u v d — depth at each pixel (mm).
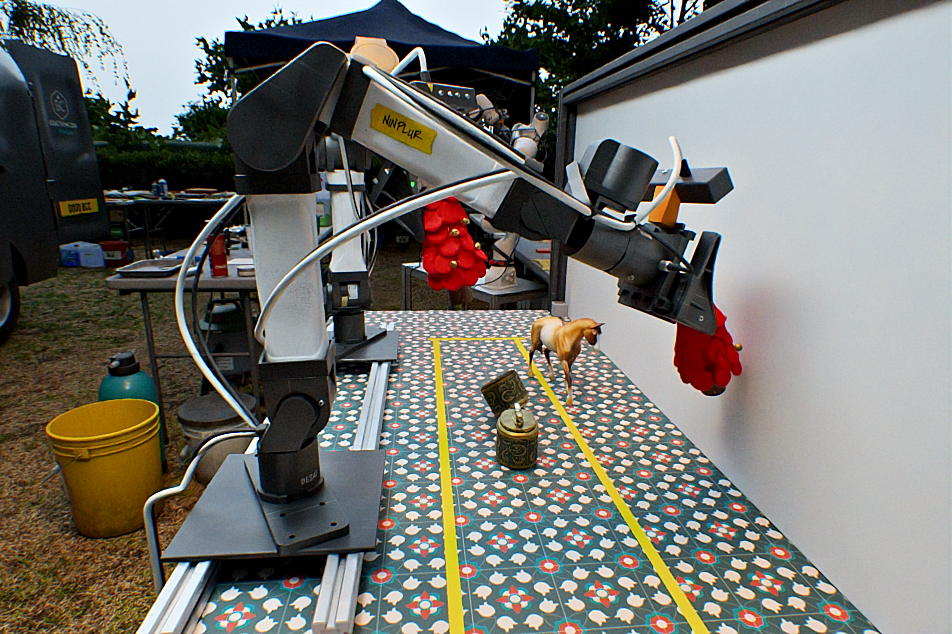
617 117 1143
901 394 474
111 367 2006
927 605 451
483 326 1432
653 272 599
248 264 2536
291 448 564
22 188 3777
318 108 478
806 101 586
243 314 3074
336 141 981
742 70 701
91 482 1753
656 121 956
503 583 547
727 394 743
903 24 469
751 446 690
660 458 793
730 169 730
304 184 503
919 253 456
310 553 534
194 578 502
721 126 751
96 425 1957
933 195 443
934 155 441
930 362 447
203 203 6321
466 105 704
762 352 666
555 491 705
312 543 538
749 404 693
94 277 5855
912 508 464
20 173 3762
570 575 560
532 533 623
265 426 599
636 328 1053
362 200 1082
